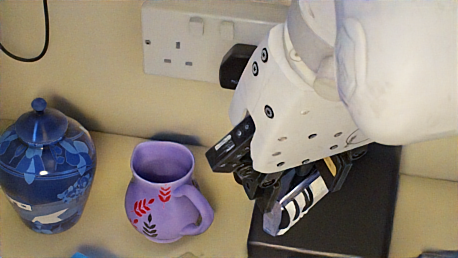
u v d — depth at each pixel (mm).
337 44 527
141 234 1246
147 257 1223
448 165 1305
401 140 512
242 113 703
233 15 1190
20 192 1180
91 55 1297
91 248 1230
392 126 502
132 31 1265
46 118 1172
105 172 1314
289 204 804
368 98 502
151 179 1258
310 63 630
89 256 1222
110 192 1292
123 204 1278
